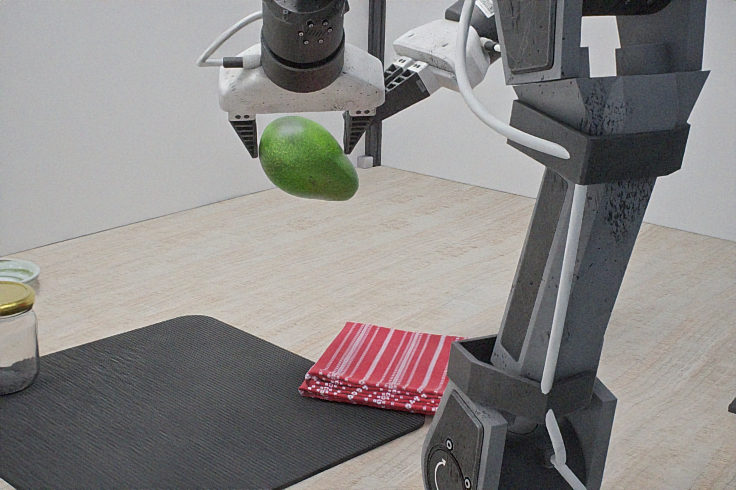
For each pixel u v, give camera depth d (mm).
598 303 562
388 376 1022
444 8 1723
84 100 1409
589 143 495
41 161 1379
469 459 598
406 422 962
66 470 867
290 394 1008
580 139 497
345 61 882
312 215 1573
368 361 1056
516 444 617
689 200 1537
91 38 1398
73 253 1384
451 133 1764
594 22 1570
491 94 1702
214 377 1038
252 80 873
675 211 1553
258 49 882
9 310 960
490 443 584
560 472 610
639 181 526
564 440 628
